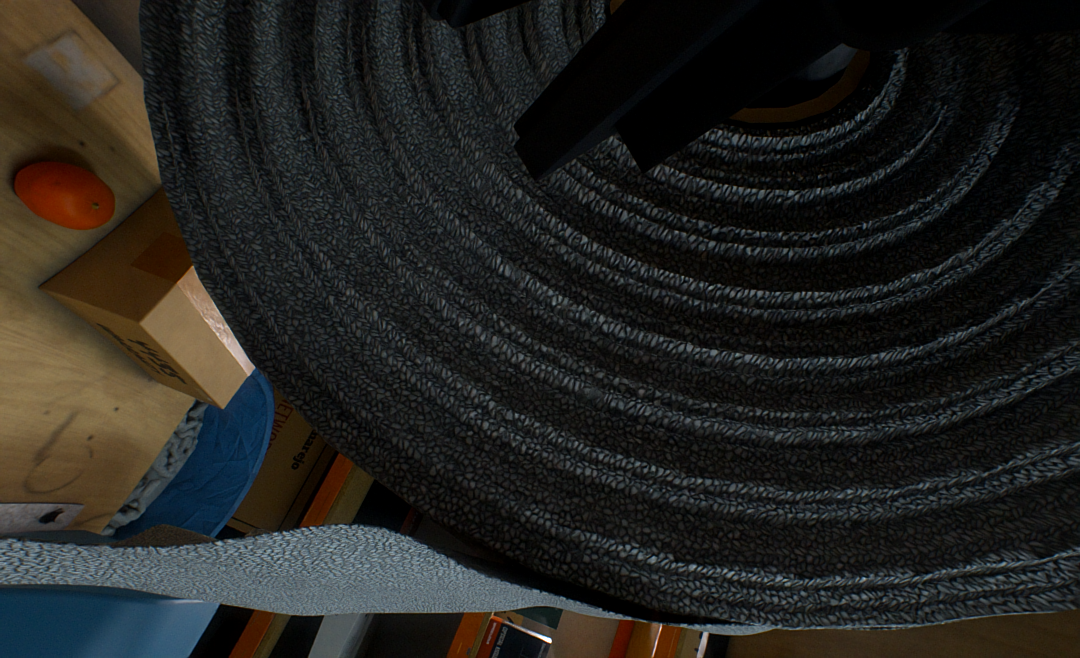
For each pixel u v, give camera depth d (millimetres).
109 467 687
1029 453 95
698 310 103
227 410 1126
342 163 108
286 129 110
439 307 99
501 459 90
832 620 85
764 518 90
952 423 98
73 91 513
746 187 113
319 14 119
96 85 525
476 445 91
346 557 88
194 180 106
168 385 699
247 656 1076
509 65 120
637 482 89
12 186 500
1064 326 106
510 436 91
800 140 117
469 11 70
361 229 105
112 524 1017
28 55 488
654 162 69
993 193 118
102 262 557
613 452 90
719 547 86
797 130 118
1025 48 129
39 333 554
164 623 525
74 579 100
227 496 1126
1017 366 101
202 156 106
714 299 104
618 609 107
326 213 105
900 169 119
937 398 97
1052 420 99
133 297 542
